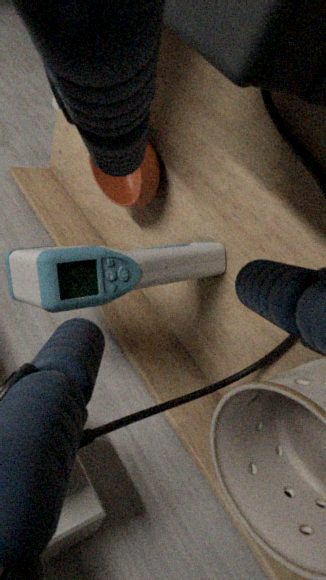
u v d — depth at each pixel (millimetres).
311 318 74
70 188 564
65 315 415
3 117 710
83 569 260
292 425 311
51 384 72
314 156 271
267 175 303
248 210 323
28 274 288
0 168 583
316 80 169
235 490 284
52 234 492
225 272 355
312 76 164
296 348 309
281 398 313
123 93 52
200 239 373
